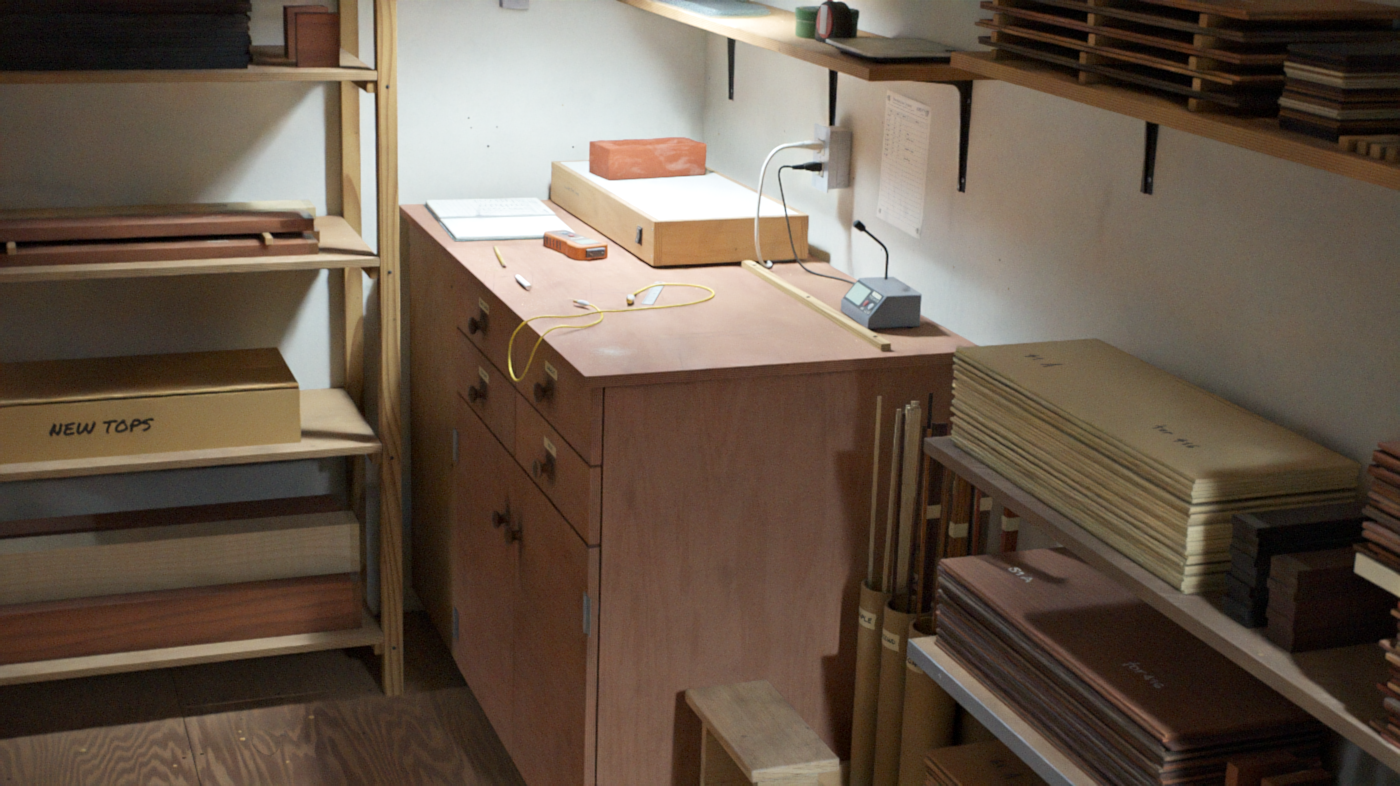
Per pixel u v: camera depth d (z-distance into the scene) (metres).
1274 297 2.397
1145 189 2.637
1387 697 1.931
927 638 2.775
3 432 3.537
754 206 3.666
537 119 4.087
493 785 3.549
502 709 3.530
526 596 3.315
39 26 3.363
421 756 3.647
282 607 3.810
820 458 3.039
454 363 3.714
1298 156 1.891
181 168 3.868
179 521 3.854
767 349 3.027
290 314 4.023
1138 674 2.377
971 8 3.064
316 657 4.051
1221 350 2.507
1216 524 2.161
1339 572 2.013
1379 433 2.234
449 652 4.097
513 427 3.321
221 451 3.664
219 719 3.766
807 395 3.001
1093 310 2.788
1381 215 2.206
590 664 3.004
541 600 3.225
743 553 3.039
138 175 3.844
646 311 3.230
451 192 4.067
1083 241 2.801
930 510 2.883
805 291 3.404
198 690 3.885
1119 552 2.290
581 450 2.948
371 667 4.014
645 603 3.005
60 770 3.551
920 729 2.888
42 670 3.645
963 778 2.723
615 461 2.921
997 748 2.815
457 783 3.552
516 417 3.297
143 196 3.858
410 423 4.177
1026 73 2.363
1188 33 2.198
